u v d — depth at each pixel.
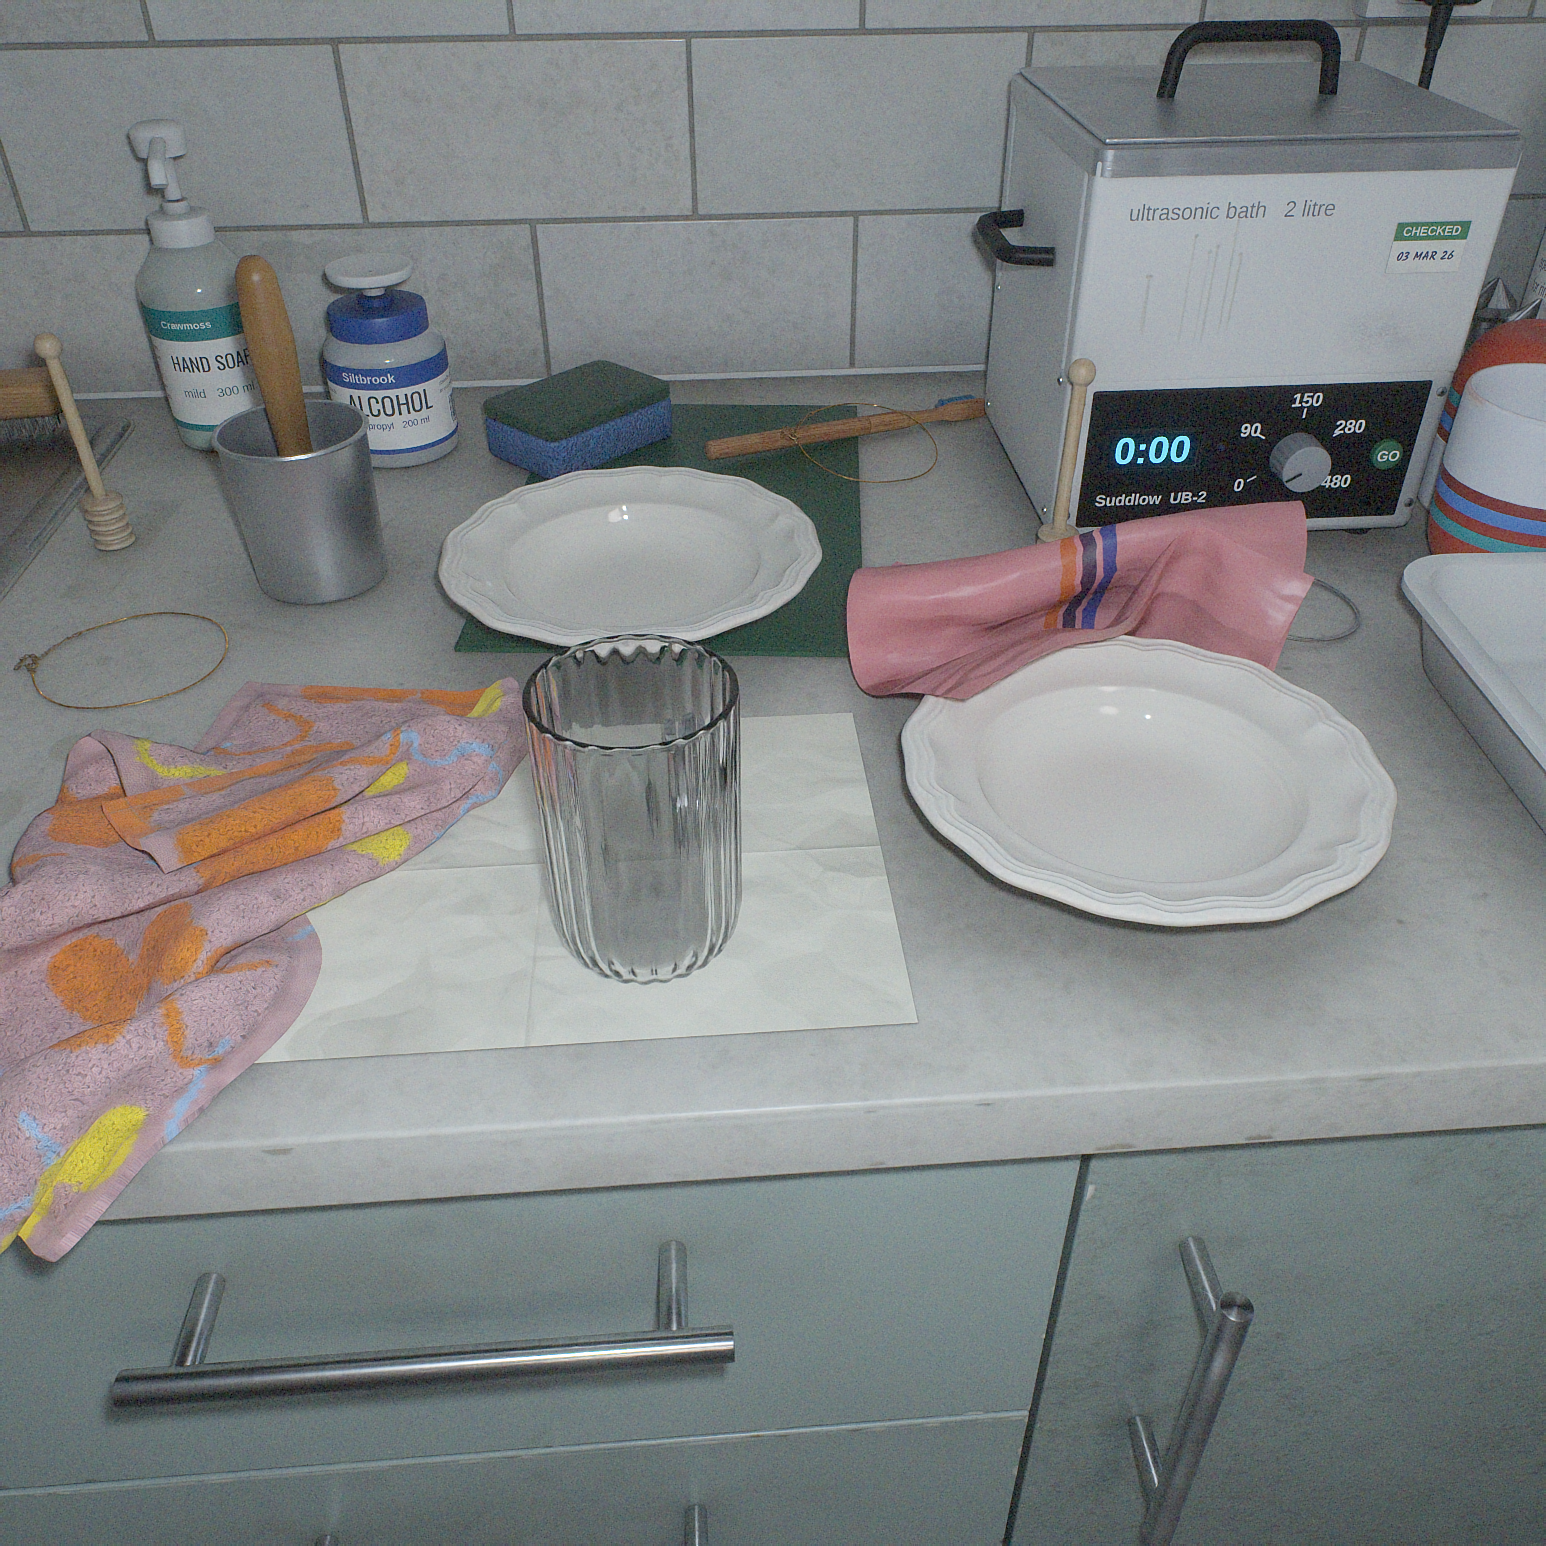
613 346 0.879
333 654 0.619
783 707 0.583
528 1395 0.531
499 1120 0.406
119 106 0.775
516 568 0.640
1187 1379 0.563
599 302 0.861
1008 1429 0.576
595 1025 0.435
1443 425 0.713
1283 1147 0.473
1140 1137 0.431
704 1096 0.413
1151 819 0.509
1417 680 0.598
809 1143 0.420
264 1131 0.403
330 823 0.478
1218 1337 0.467
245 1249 0.462
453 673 0.606
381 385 0.750
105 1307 0.475
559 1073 0.421
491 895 0.486
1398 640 0.625
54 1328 0.481
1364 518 0.691
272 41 0.762
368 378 0.747
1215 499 0.676
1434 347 0.639
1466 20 0.804
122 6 0.746
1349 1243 0.512
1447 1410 0.596
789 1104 0.411
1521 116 0.837
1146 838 0.500
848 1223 0.480
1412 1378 0.577
